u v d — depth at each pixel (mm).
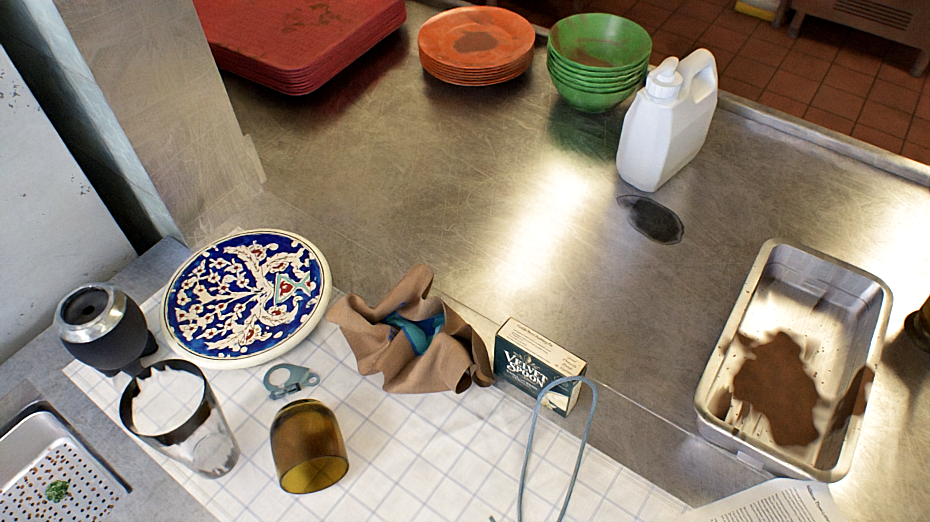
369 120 1122
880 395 752
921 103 2596
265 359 779
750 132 1082
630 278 879
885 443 712
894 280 866
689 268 889
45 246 820
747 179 1005
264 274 874
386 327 774
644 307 847
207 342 796
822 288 838
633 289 867
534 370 712
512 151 1059
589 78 1017
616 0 3182
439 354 759
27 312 838
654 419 741
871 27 2664
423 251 919
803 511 665
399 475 703
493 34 1222
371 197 995
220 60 1198
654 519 665
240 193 969
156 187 833
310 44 1186
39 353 816
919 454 702
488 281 881
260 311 833
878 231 927
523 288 872
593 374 783
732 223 943
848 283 810
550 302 856
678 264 894
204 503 685
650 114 879
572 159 1043
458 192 998
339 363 799
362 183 1016
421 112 1134
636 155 939
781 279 867
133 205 979
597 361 794
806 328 816
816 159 1034
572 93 1059
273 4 1292
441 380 770
